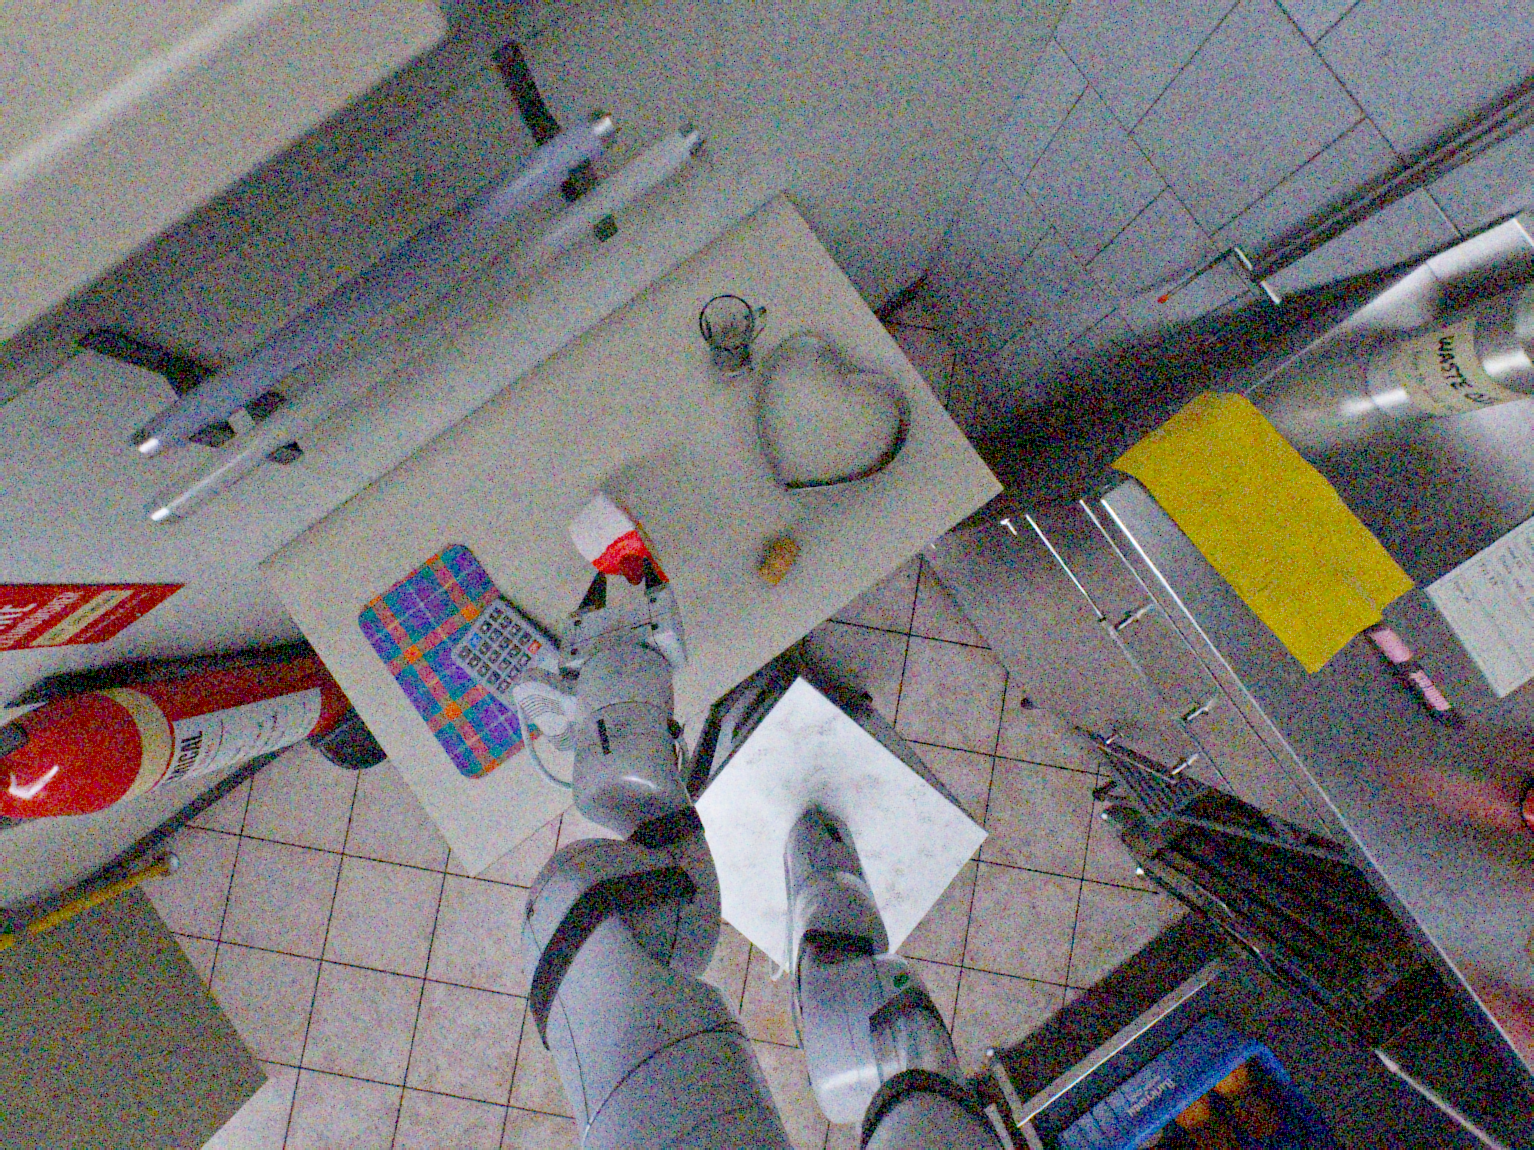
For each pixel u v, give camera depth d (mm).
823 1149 1421
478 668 655
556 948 227
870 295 1281
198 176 95
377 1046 1432
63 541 480
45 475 419
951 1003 1434
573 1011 210
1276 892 1028
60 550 486
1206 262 798
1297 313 739
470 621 672
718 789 692
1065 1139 1204
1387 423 583
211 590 673
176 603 652
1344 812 567
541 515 681
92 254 95
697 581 677
